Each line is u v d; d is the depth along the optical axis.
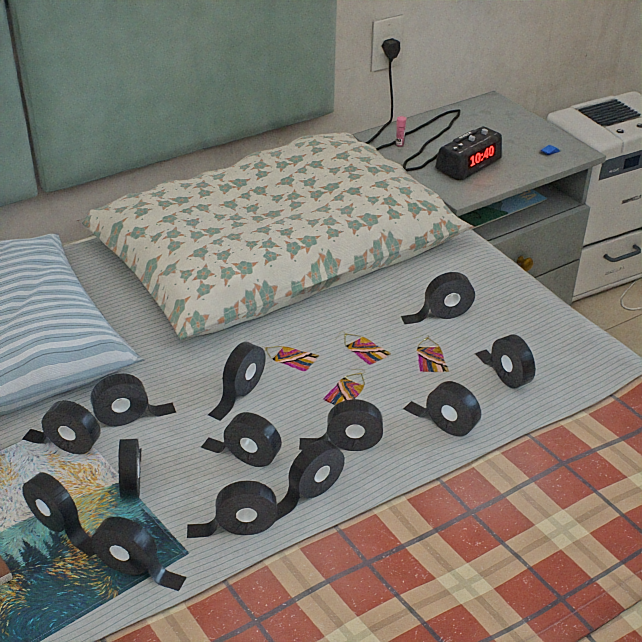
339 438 1.586
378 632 1.337
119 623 1.354
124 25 1.951
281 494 1.531
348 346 1.795
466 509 1.502
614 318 2.819
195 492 1.532
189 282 1.757
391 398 1.696
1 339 1.619
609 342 1.805
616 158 2.601
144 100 2.058
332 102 2.332
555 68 2.752
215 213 1.920
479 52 2.573
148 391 1.700
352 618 1.353
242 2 2.057
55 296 1.708
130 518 1.489
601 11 2.730
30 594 1.385
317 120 2.412
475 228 2.392
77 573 1.412
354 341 1.805
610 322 2.805
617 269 2.865
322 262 1.841
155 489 1.535
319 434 1.629
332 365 1.758
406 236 1.925
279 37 2.153
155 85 2.052
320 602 1.372
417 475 1.565
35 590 1.390
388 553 1.438
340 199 1.940
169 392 1.699
